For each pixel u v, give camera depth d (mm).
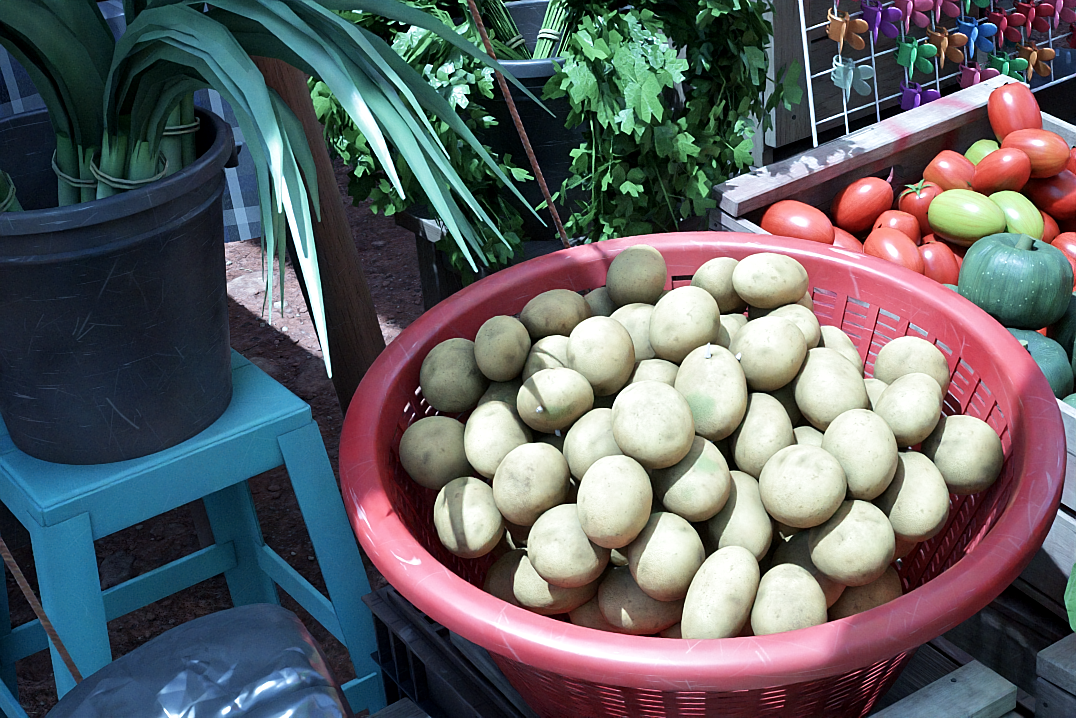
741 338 1277
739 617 1122
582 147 1704
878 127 1858
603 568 1188
